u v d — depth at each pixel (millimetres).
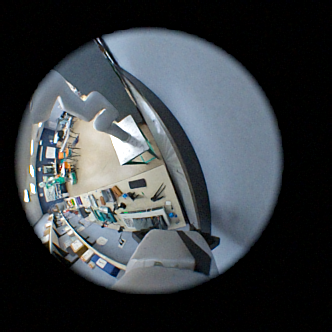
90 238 374
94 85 322
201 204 100
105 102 190
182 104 74
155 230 86
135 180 532
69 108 102
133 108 941
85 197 765
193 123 78
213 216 80
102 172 1782
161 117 127
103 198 620
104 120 262
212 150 63
